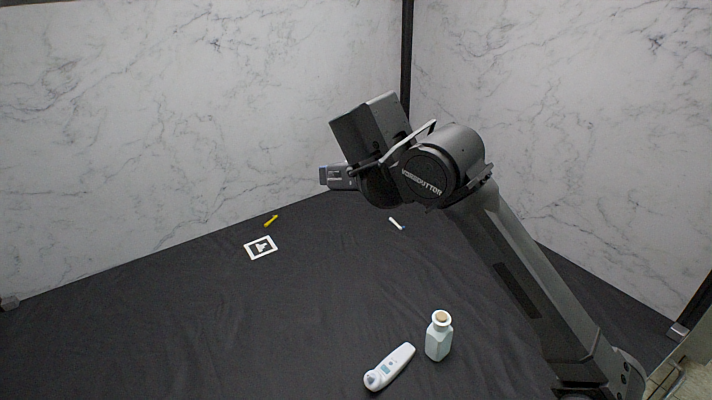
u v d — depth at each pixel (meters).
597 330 0.328
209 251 1.176
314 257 1.123
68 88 0.880
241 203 1.276
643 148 0.797
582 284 0.972
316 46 1.163
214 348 0.868
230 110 1.110
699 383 1.556
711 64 0.661
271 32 1.070
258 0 1.013
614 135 0.839
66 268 1.064
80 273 1.092
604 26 0.785
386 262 1.086
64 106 0.891
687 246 0.787
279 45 1.099
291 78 1.167
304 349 0.852
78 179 0.978
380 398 0.745
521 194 1.121
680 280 0.820
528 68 0.966
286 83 1.165
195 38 0.974
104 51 0.884
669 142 0.753
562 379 0.332
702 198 0.737
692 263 0.789
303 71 1.177
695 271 0.789
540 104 0.971
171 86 0.995
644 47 0.737
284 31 1.089
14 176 0.901
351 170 0.416
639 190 0.832
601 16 0.784
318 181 1.413
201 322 0.935
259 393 0.768
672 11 0.683
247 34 1.038
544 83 0.942
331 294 0.991
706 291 0.764
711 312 1.427
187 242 1.223
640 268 0.887
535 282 0.310
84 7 0.829
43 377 0.828
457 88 1.204
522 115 1.028
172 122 1.038
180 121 1.048
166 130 1.039
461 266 1.054
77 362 0.856
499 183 1.182
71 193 0.984
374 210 1.321
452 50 1.169
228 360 0.838
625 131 0.817
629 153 0.825
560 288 0.323
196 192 1.170
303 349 0.852
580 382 0.328
